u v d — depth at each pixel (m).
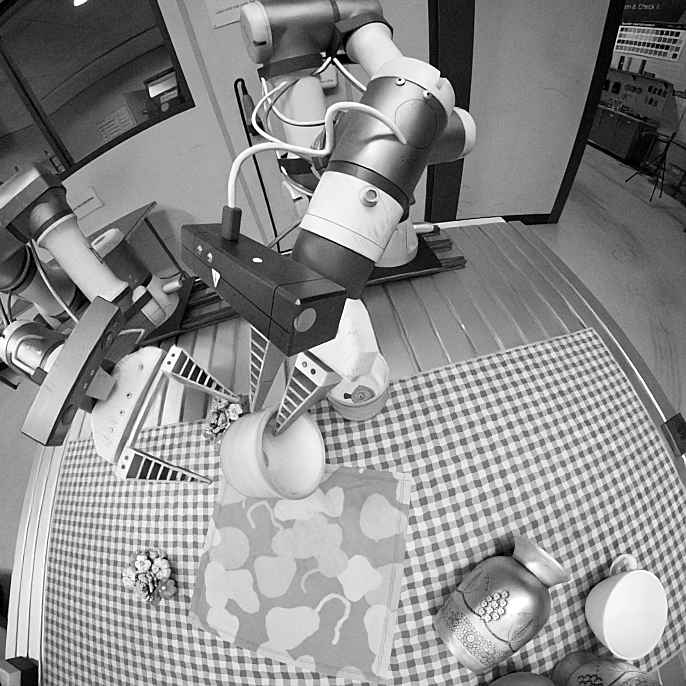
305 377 0.203
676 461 0.223
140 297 0.291
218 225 0.156
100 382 0.182
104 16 1.093
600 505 0.232
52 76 1.541
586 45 0.688
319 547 0.272
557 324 0.397
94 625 0.203
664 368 0.970
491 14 0.671
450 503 0.281
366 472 0.317
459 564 0.235
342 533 0.279
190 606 0.234
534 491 0.266
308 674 0.185
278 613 0.230
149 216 1.349
